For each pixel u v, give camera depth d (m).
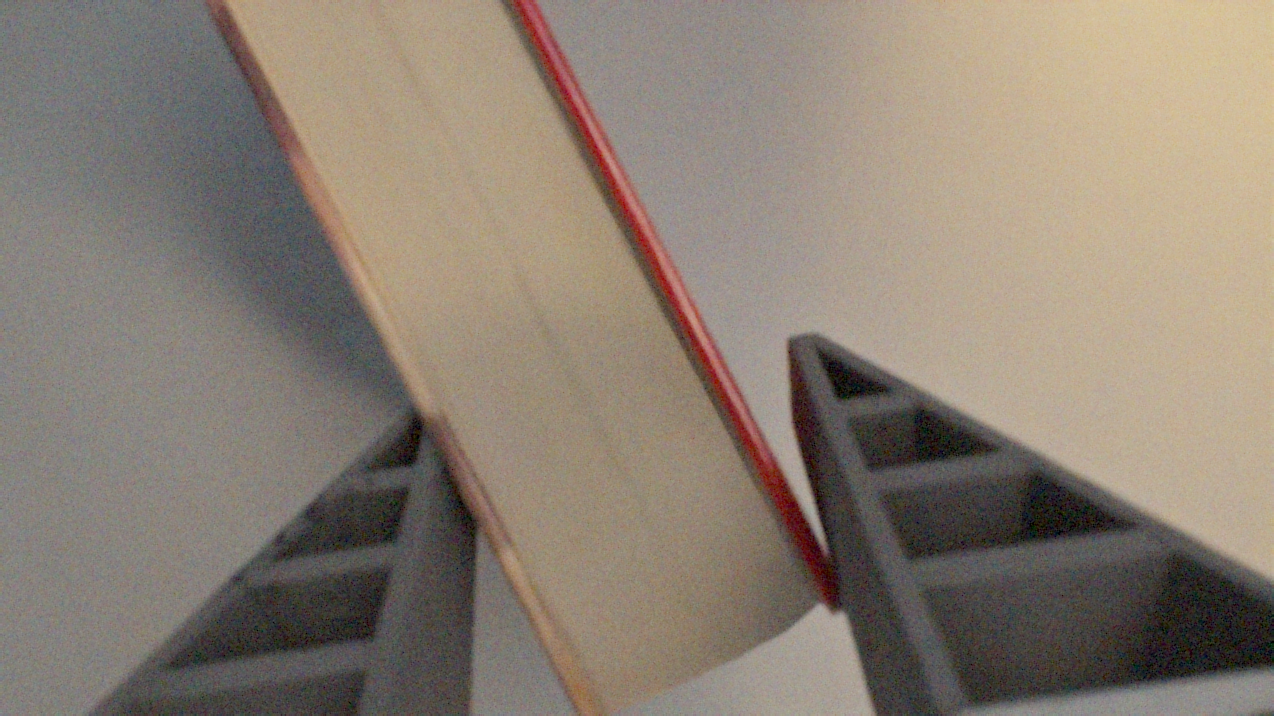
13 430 0.329
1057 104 0.350
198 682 0.094
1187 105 0.348
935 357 0.327
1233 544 0.309
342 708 0.096
